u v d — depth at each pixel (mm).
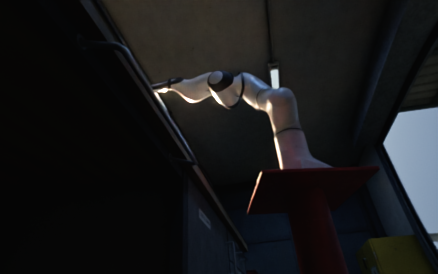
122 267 817
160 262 801
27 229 954
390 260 2897
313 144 3781
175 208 834
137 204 915
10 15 458
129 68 570
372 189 3921
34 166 832
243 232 4255
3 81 564
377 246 2981
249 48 2394
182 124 3206
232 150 3765
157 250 821
